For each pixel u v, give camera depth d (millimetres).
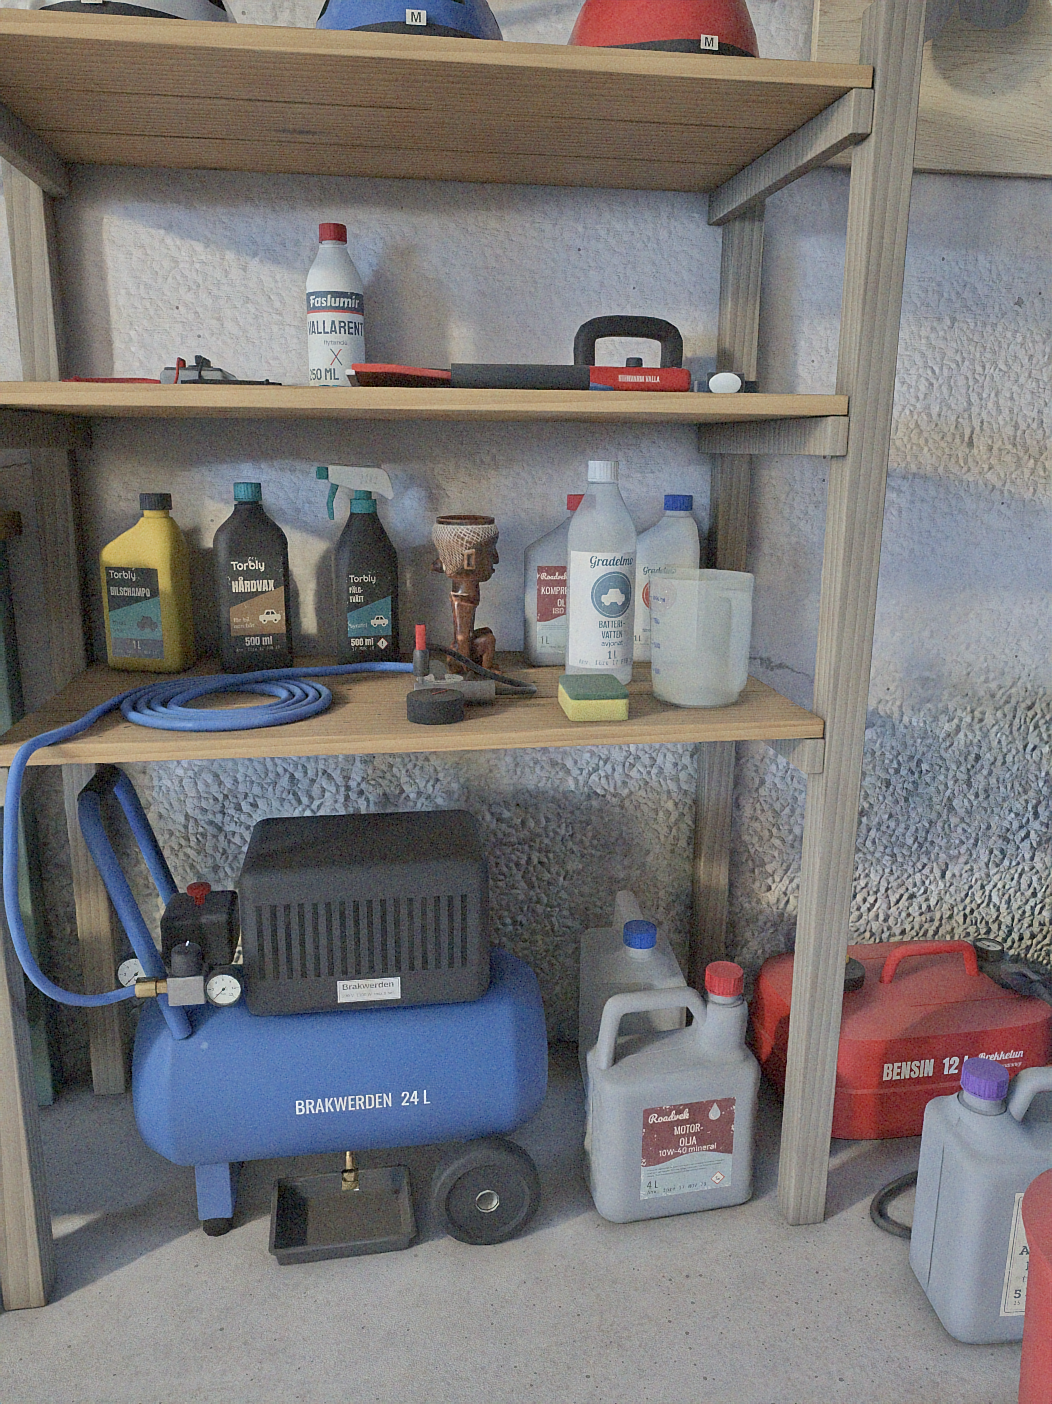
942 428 1536
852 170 1040
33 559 1388
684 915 1658
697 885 1609
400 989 1192
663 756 1591
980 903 1736
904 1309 1157
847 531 1084
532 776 1565
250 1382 1061
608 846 1607
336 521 1436
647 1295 1174
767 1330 1128
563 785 1576
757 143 1173
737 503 1465
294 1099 1183
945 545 1579
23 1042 1099
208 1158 1205
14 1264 1132
